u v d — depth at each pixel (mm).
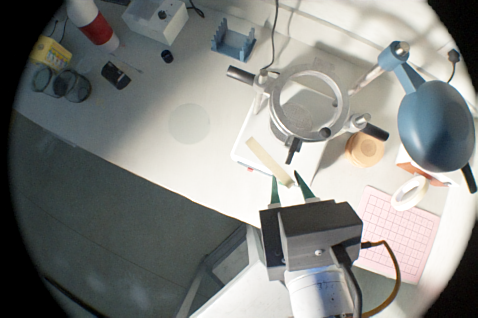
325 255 171
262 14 592
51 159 1434
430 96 264
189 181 585
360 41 536
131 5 568
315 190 588
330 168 596
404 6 392
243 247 1152
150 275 1360
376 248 570
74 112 602
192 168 589
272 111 340
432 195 592
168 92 613
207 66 624
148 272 1362
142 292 1344
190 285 943
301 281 203
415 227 578
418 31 432
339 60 634
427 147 260
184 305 778
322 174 594
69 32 634
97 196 1412
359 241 166
